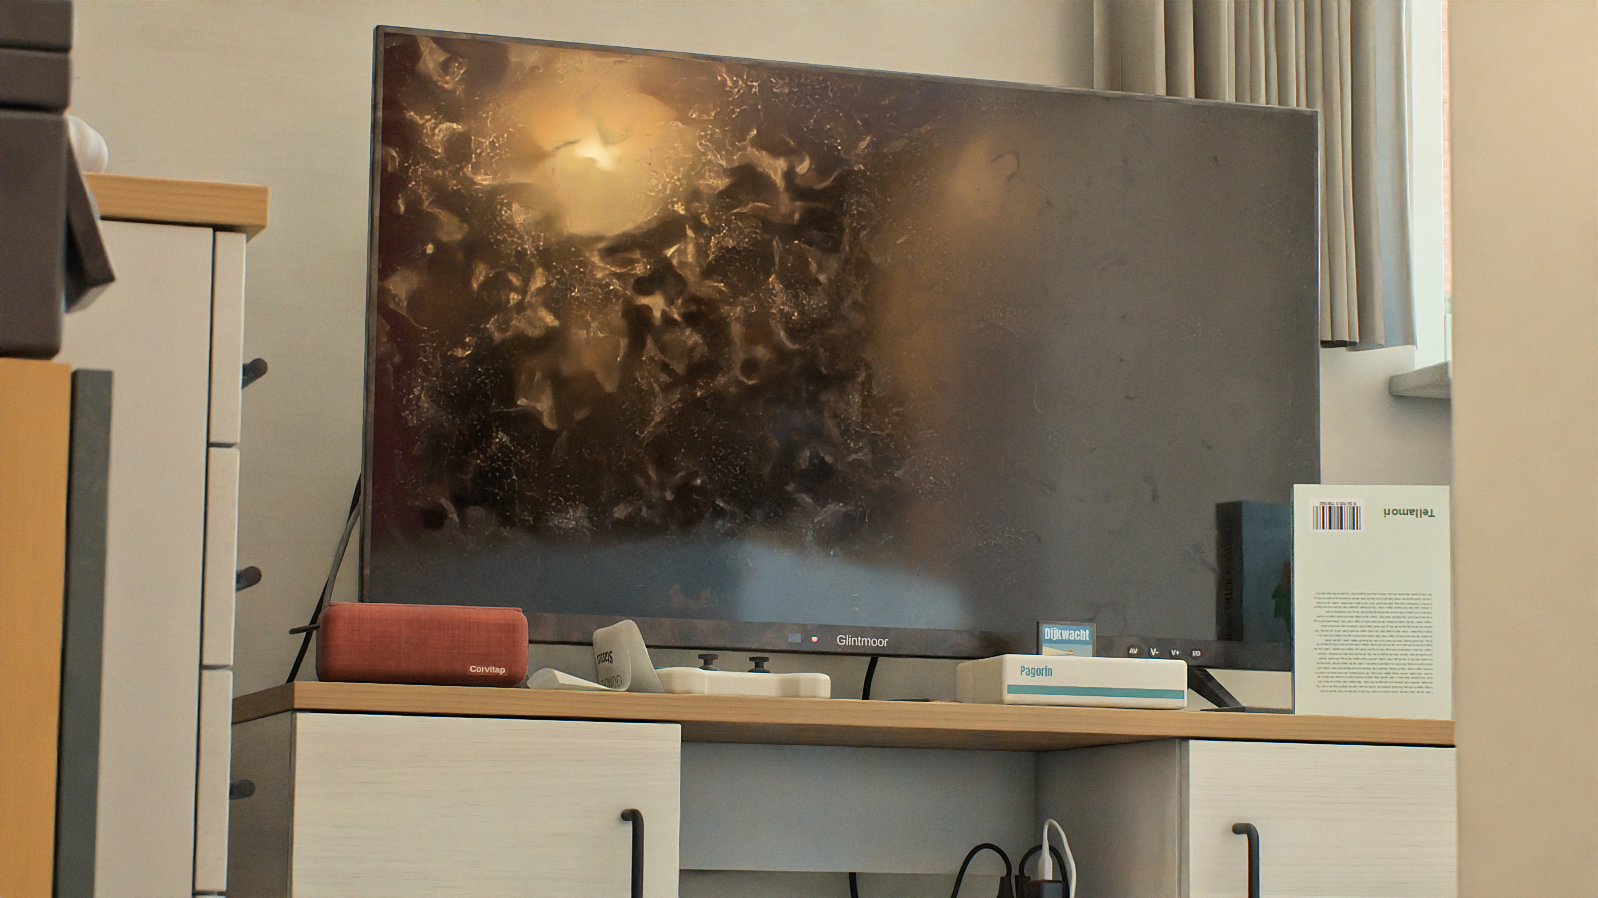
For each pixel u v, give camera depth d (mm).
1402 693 3460
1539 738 1780
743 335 3418
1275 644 3555
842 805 3547
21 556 1737
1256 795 3317
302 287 3517
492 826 3092
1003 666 3298
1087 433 3517
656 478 3376
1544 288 1805
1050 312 3519
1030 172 3528
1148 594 3519
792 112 3458
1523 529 1795
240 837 3236
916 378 3468
